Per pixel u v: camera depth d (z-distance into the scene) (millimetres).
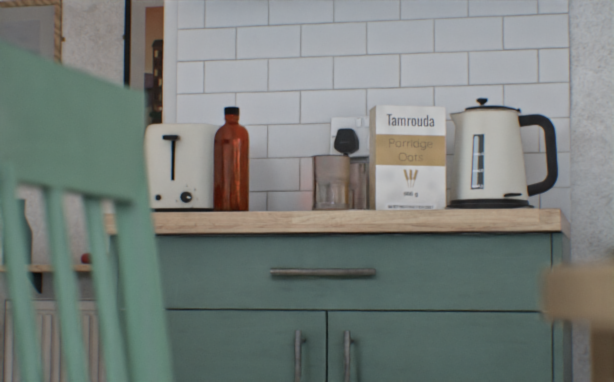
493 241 2542
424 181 2661
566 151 2925
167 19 3156
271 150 3070
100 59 4644
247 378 2623
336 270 2559
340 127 2997
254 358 2623
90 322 4482
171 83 3140
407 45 3022
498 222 2503
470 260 2549
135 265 930
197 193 2757
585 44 2946
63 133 839
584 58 2944
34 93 806
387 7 3040
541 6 2964
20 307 755
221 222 2620
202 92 3118
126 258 932
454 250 2557
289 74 3076
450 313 2548
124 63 4604
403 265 2576
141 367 922
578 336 2896
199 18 3135
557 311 503
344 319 2591
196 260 2666
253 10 3108
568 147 2925
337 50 3056
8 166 766
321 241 2614
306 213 2584
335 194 2625
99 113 886
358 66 3042
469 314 2540
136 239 933
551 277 509
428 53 3010
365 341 2579
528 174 2939
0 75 762
